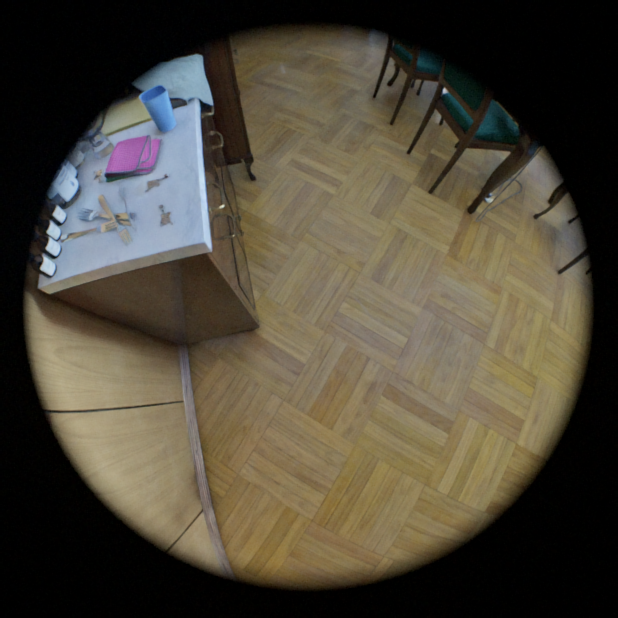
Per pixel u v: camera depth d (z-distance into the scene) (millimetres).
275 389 1164
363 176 1574
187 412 1072
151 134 561
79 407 508
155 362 923
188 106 596
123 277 501
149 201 495
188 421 1060
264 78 1912
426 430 1123
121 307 627
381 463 1076
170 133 561
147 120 576
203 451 1068
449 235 1458
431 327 1278
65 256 452
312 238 1418
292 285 1327
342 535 975
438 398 1169
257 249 1387
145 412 776
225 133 1179
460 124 1177
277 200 1493
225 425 1107
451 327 1281
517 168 1083
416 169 1615
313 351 1223
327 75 1949
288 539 965
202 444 1078
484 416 1145
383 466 1072
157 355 951
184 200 496
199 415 1116
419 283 1353
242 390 1158
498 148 1211
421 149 1682
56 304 507
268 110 1763
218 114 1074
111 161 498
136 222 478
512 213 1541
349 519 998
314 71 1966
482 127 1114
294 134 1680
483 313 1311
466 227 1482
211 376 1172
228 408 1131
